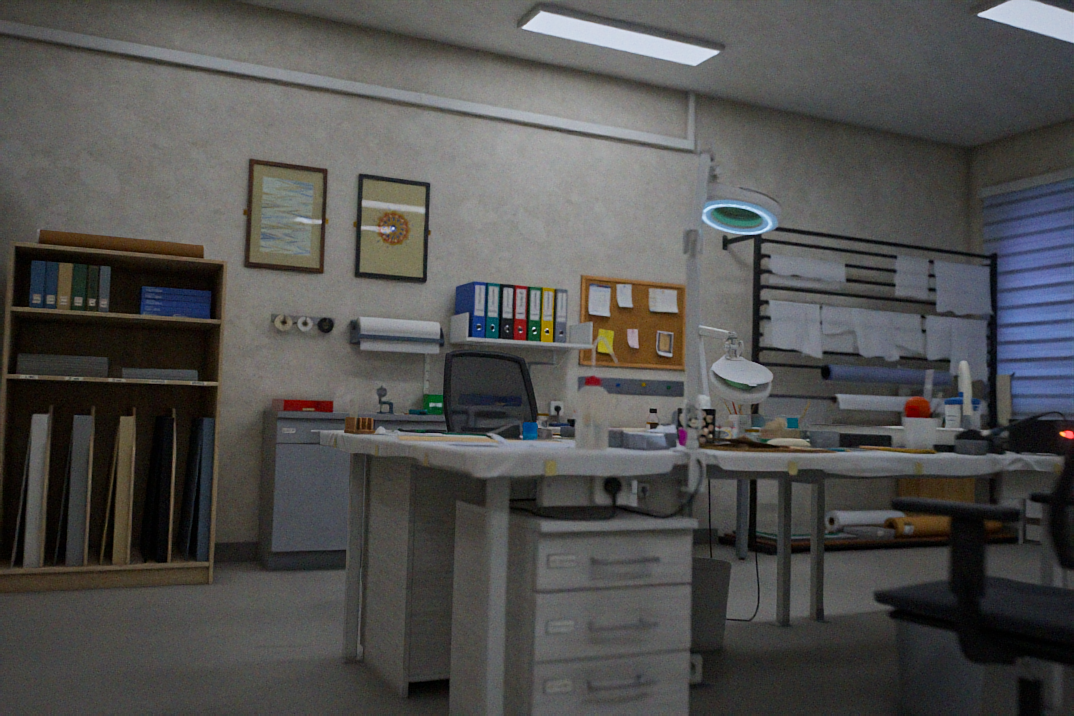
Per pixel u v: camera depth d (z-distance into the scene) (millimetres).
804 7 5044
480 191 5740
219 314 4534
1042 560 2849
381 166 5486
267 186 5199
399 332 5334
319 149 5337
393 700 2741
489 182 5767
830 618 4057
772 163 6684
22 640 3292
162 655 3152
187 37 5061
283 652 3236
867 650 3509
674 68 5985
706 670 3166
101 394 4799
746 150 6593
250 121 5184
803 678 3103
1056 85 6084
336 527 4900
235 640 3380
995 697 2951
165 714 2560
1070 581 5221
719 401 6420
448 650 2826
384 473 3031
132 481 4304
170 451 4391
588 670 2094
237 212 5137
